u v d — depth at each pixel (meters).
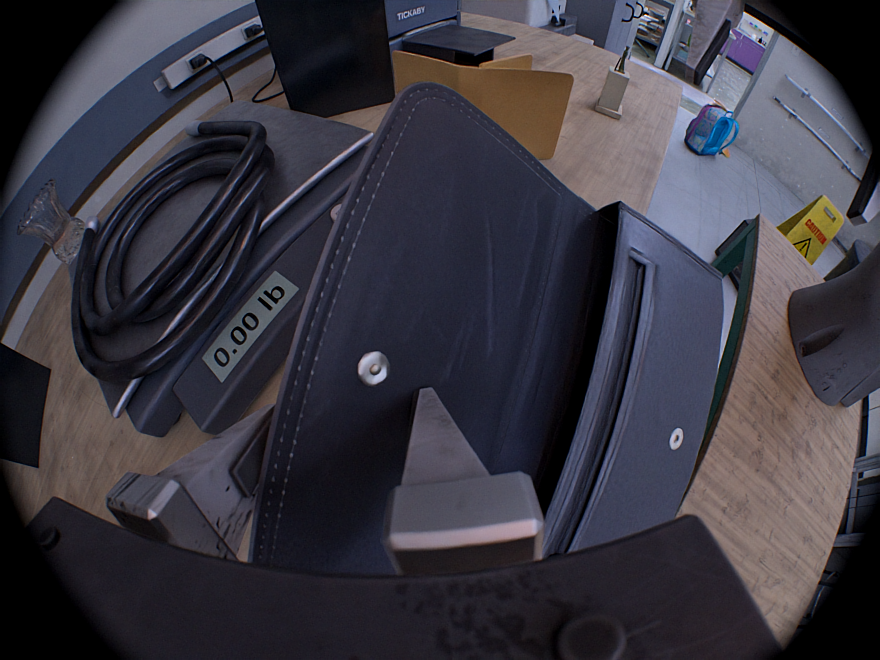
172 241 0.221
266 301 0.213
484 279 0.106
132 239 0.225
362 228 0.082
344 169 0.260
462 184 0.098
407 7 0.316
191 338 0.179
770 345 0.361
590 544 0.116
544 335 0.127
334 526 0.081
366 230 0.083
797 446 0.293
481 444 0.111
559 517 0.113
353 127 0.267
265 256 0.224
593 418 0.117
